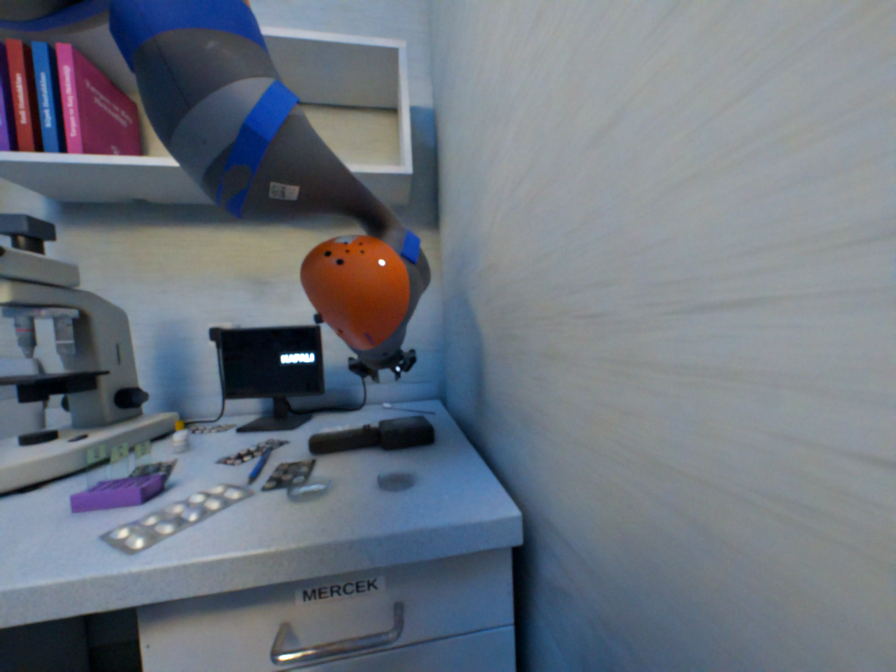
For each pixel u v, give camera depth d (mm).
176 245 857
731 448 150
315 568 308
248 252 886
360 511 359
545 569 358
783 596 133
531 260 350
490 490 393
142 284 849
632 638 224
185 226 858
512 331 417
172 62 239
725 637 158
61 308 549
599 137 229
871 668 109
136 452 402
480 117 501
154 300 855
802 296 121
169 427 709
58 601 275
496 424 507
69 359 563
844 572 114
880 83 99
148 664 316
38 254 518
